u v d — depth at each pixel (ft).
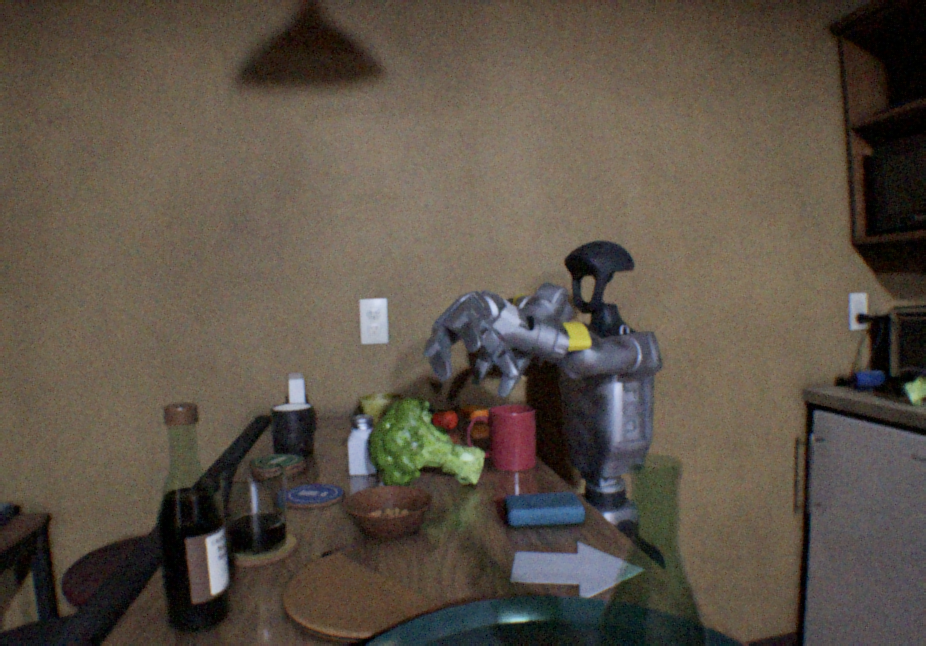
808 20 5.319
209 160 4.596
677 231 5.152
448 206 4.867
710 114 5.180
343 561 1.965
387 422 2.764
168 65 4.530
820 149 5.354
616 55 5.044
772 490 5.351
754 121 5.246
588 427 3.731
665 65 5.111
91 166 4.465
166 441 4.593
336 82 4.720
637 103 5.079
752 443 5.306
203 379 4.626
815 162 5.348
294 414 3.449
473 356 4.921
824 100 5.354
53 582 4.477
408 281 4.835
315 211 4.722
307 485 2.883
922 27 4.980
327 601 1.685
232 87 4.606
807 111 5.328
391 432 2.692
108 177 4.486
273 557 2.038
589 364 2.985
